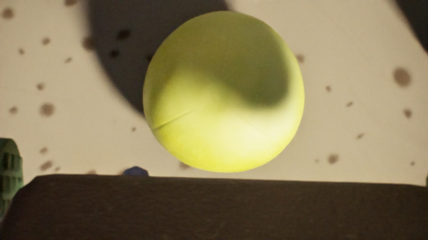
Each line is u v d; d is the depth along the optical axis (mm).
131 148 229
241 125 203
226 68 201
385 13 242
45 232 61
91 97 230
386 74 240
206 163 210
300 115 213
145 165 229
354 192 68
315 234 62
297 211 65
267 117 204
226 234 62
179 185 68
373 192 68
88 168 228
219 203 66
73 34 231
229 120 202
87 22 232
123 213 64
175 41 208
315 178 234
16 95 227
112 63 231
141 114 231
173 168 230
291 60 210
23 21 230
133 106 231
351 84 239
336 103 237
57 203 65
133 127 230
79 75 230
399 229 63
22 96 228
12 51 229
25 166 226
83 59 231
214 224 63
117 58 232
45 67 229
